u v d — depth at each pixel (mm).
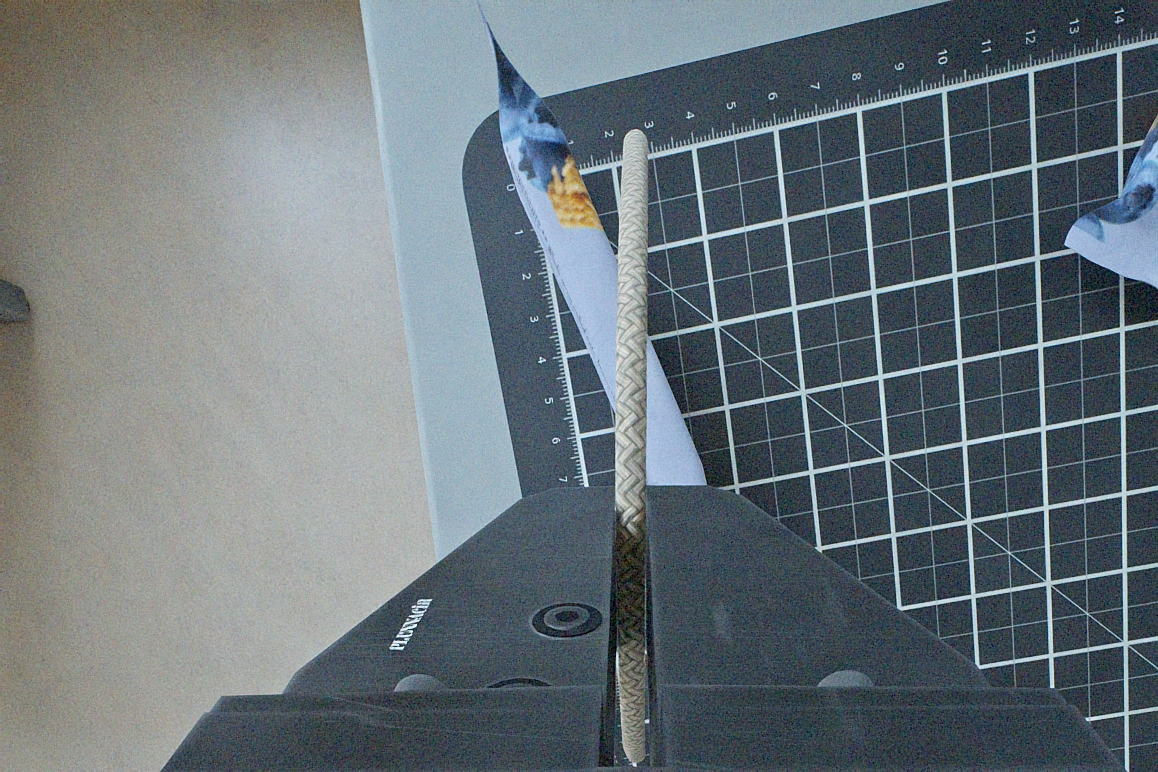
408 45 246
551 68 246
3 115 1045
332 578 1179
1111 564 273
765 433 267
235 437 1134
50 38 1020
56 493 1167
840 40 238
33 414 1140
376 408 1115
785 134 245
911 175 246
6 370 1126
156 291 1090
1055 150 243
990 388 260
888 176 247
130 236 1074
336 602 1188
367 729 65
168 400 1126
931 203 248
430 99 250
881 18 236
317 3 996
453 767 61
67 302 1099
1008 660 283
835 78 241
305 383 1111
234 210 1060
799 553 107
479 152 250
